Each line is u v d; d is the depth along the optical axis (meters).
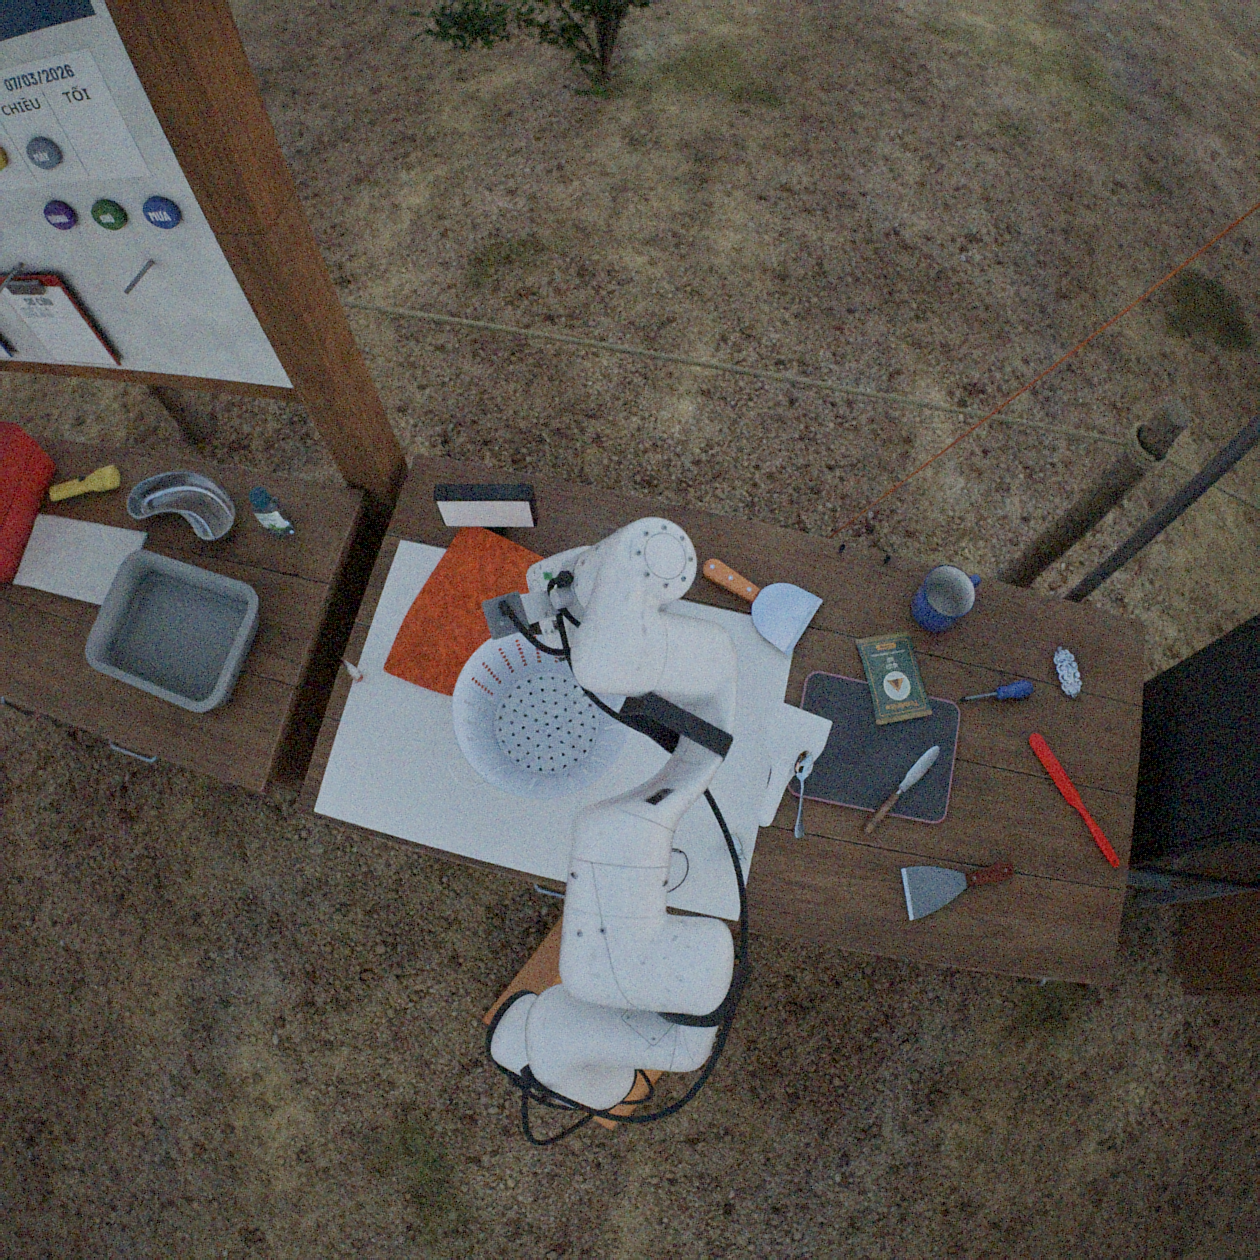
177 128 0.721
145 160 0.777
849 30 3.163
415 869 2.048
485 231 2.650
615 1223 1.763
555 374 2.493
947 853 1.297
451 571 1.445
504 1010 0.964
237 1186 1.764
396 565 1.454
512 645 1.315
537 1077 0.747
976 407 2.465
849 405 2.459
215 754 1.353
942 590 1.436
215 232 0.891
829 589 1.440
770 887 1.286
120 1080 1.841
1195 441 2.450
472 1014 1.936
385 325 2.567
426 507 1.492
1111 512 2.355
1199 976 1.777
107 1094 1.825
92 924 1.979
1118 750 1.344
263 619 1.428
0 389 2.561
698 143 2.843
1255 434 0.906
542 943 1.981
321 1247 1.719
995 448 2.419
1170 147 3.008
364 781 1.337
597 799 1.329
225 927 1.991
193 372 1.238
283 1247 1.712
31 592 1.451
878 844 1.305
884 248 2.674
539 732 1.348
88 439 2.465
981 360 2.525
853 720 1.364
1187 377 2.538
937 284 2.626
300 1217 1.745
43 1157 1.741
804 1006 1.937
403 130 2.899
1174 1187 1.704
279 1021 1.918
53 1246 1.643
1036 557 2.043
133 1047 1.875
